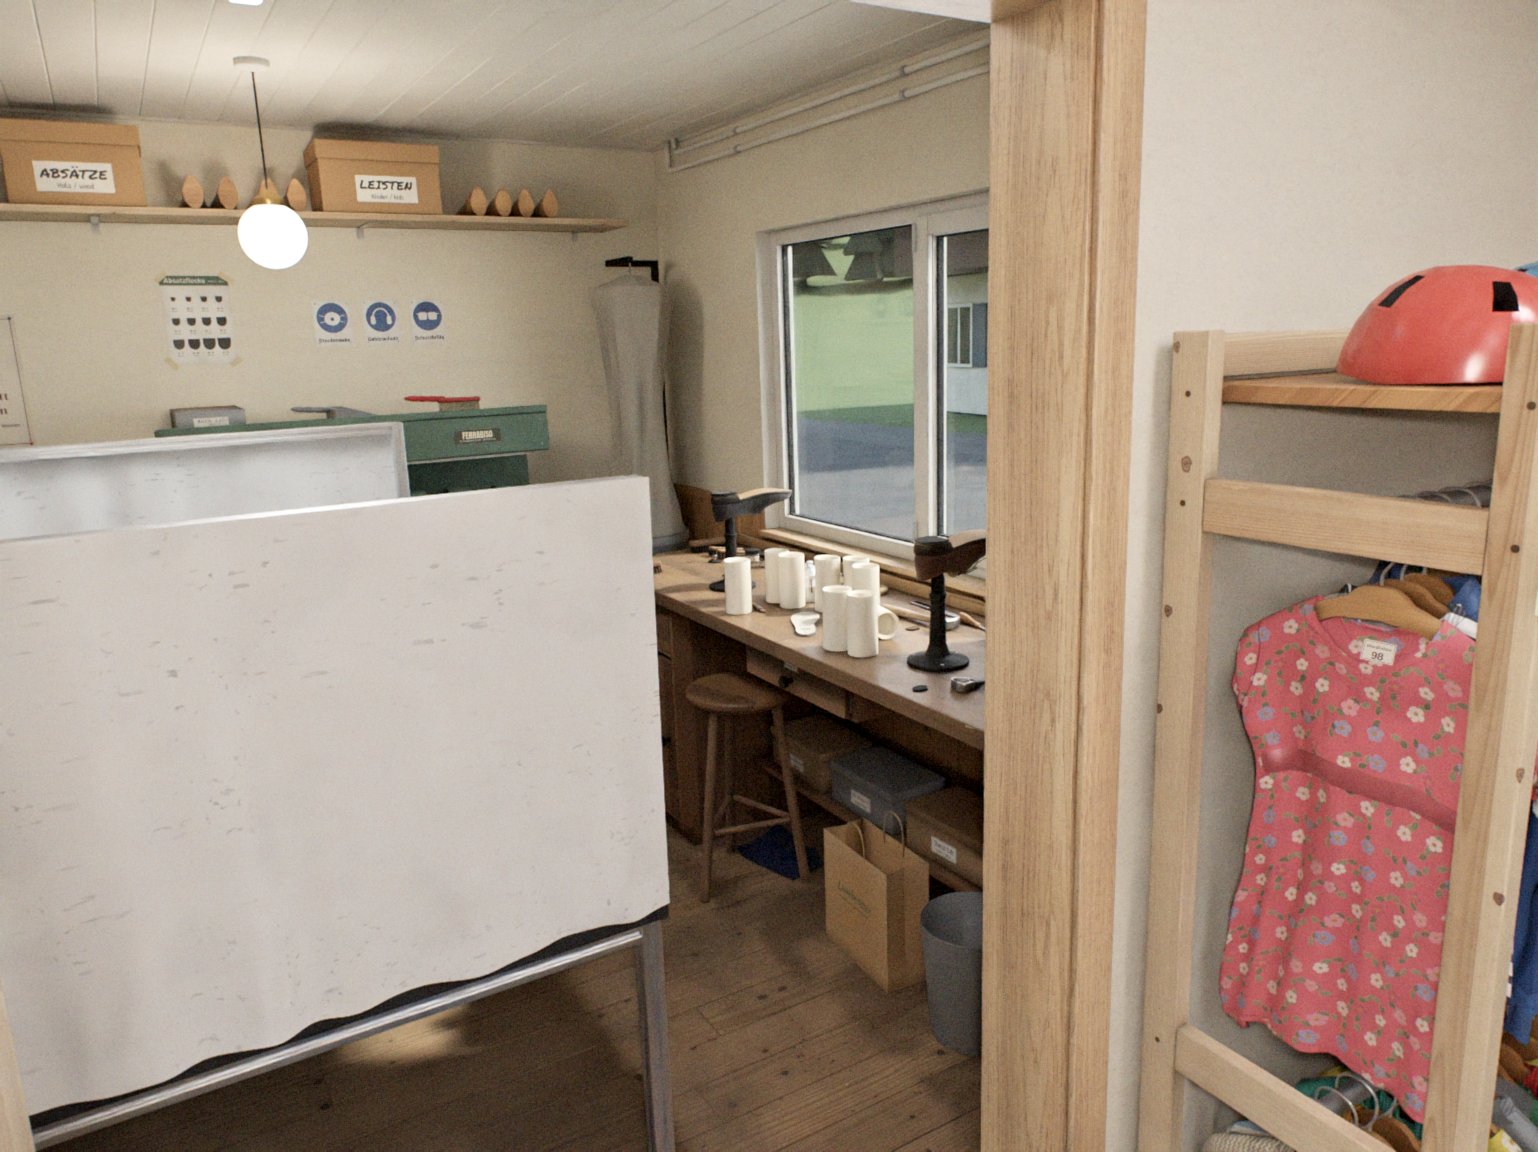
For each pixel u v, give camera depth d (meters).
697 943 3.073
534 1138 2.341
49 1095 1.354
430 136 3.969
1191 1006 1.498
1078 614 1.249
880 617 2.830
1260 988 1.334
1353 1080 1.284
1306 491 1.115
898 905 2.788
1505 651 0.969
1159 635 1.331
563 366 4.384
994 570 1.357
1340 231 1.388
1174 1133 1.403
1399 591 1.119
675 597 3.351
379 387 4.029
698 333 4.317
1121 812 1.349
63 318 3.490
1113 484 1.227
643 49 2.905
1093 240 1.159
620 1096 2.462
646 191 4.447
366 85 3.194
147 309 3.606
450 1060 2.606
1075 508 1.226
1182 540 1.252
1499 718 0.981
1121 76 1.131
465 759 1.554
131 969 1.360
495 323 4.214
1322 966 1.251
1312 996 1.263
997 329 1.294
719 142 3.973
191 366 3.700
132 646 1.318
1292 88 1.294
